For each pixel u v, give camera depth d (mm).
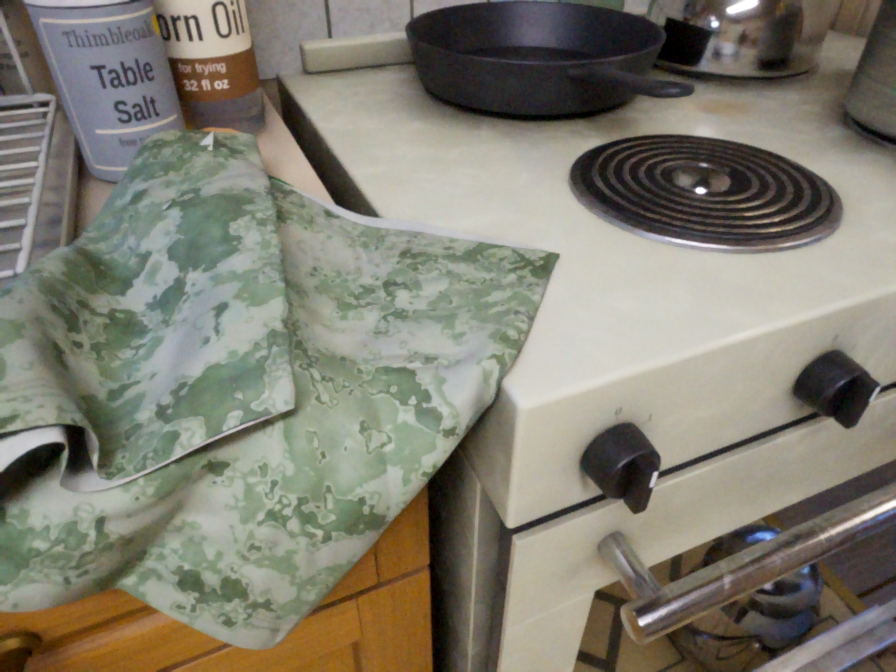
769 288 364
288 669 460
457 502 432
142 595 292
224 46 496
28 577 248
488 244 399
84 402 274
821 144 539
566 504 357
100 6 407
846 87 665
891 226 424
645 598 356
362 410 287
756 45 643
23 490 248
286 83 671
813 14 639
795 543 382
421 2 804
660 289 363
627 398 319
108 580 278
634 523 394
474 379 297
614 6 916
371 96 638
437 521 504
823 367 370
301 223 395
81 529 248
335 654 473
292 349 285
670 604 351
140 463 253
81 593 269
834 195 451
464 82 565
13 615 318
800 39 646
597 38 709
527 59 698
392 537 403
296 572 291
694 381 335
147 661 374
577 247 401
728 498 431
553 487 340
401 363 309
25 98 551
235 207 368
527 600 396
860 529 394
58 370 260
